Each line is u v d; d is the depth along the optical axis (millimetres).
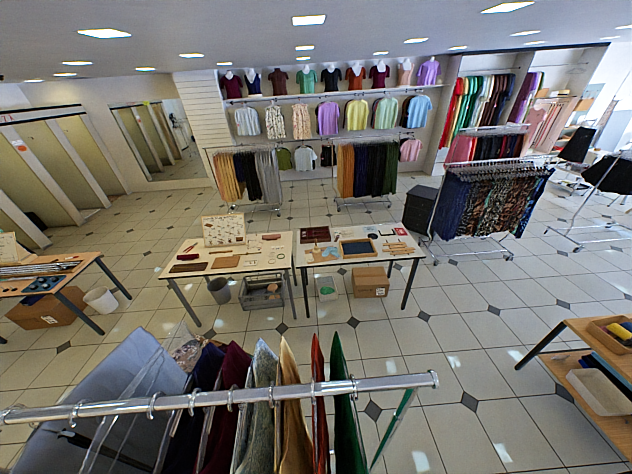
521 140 3885
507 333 2217
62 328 2563
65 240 4152
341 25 1575
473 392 1827
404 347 2161
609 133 5712
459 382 1892
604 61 4888
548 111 5174
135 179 5801
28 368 2201
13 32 1224
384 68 4555
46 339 2457
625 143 6013
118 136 5189
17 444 1717
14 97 4474
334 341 663
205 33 1536
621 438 1344
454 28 1964
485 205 2584
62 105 4405
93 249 3855
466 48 3754
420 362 2040
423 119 5009
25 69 2658
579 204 4168
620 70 5006
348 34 1907
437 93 5059
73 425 519
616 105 5434
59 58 2096
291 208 4698
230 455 533
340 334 2309
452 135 5285
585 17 1879
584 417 1658
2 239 2252
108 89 4661
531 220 3824
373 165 3957
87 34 1349
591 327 1410
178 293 2128
